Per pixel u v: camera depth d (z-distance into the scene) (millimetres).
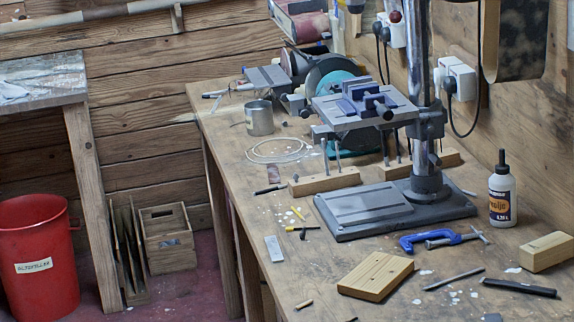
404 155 2617
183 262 4009
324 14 2938
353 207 2282
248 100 3155
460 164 2526
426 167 2275
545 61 2052
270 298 3359
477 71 2375
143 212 4203
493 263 2049
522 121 2222
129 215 4172
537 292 1911
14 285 3700
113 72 4015
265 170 2622
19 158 4061
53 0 3864
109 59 3992
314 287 2035
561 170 2070
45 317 3749
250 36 4082
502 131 2346
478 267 2040
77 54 3871
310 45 4151
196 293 3847
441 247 2135
